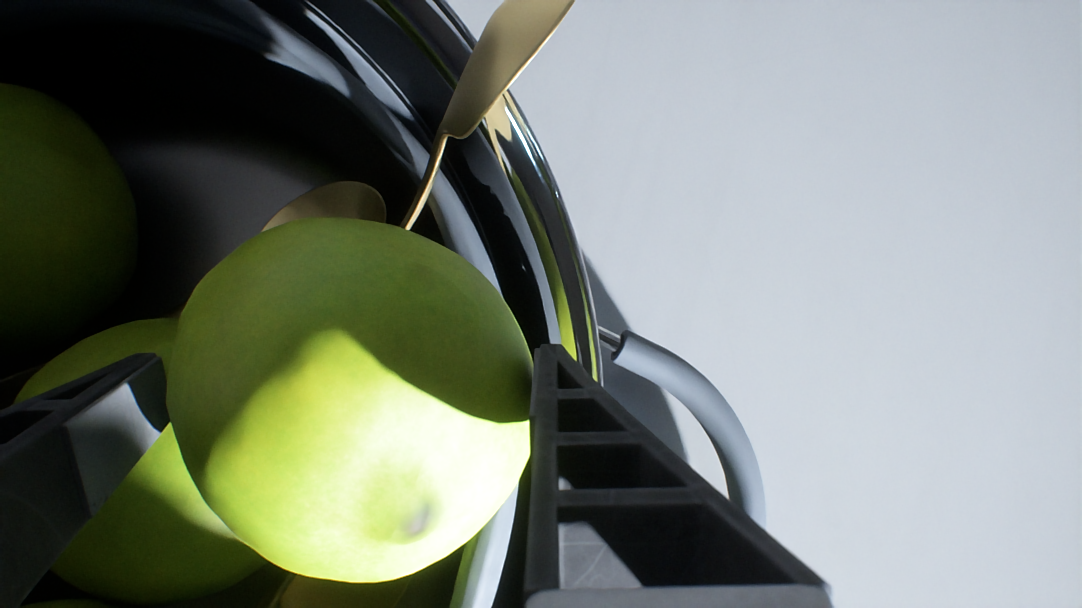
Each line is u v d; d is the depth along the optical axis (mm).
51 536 114
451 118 166
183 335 132
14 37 213
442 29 180
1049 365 216
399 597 198
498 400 134
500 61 152
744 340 223
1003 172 228
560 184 237
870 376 219
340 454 120
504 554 175
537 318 193
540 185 185
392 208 231
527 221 187
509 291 205
